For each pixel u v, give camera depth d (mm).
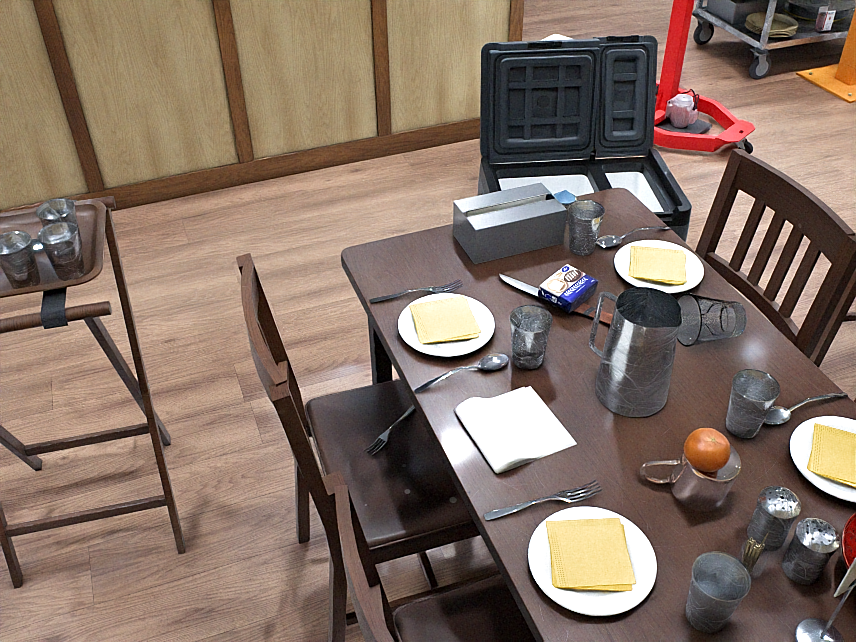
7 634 1905
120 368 1807
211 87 3137
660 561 1184
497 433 1349
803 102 3980
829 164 3525
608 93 2629
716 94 4044
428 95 3497
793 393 1437
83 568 2043
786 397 1430
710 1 4350
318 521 2150
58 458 2314
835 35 4149
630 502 1265
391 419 1795
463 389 1453
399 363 1504
